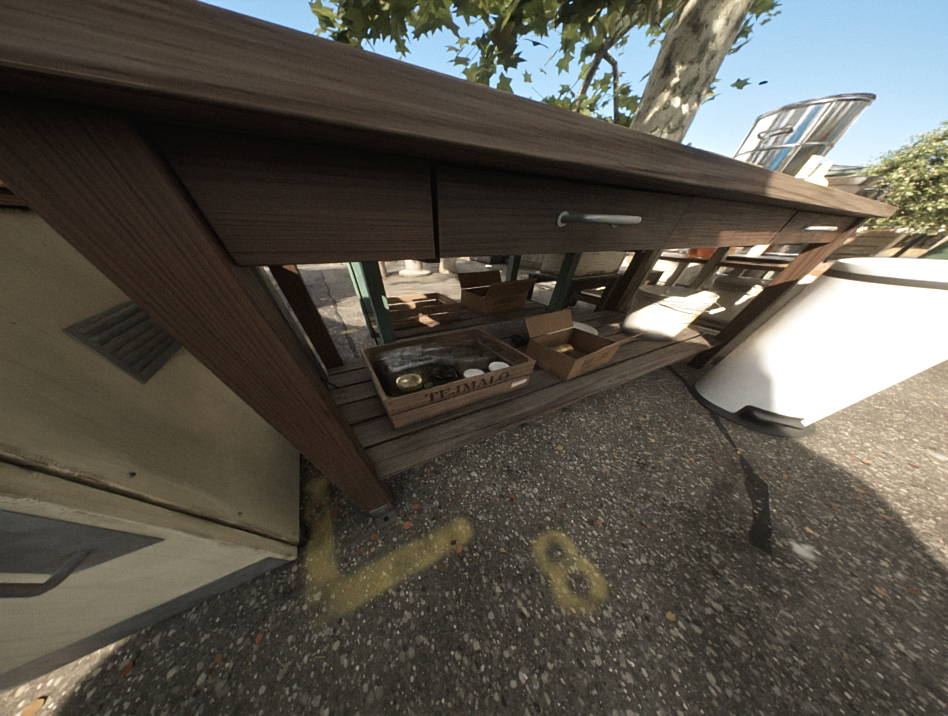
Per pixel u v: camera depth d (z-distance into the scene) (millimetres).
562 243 283
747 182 300
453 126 139
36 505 175
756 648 407
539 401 705
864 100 822
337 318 1859
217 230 152
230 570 374
